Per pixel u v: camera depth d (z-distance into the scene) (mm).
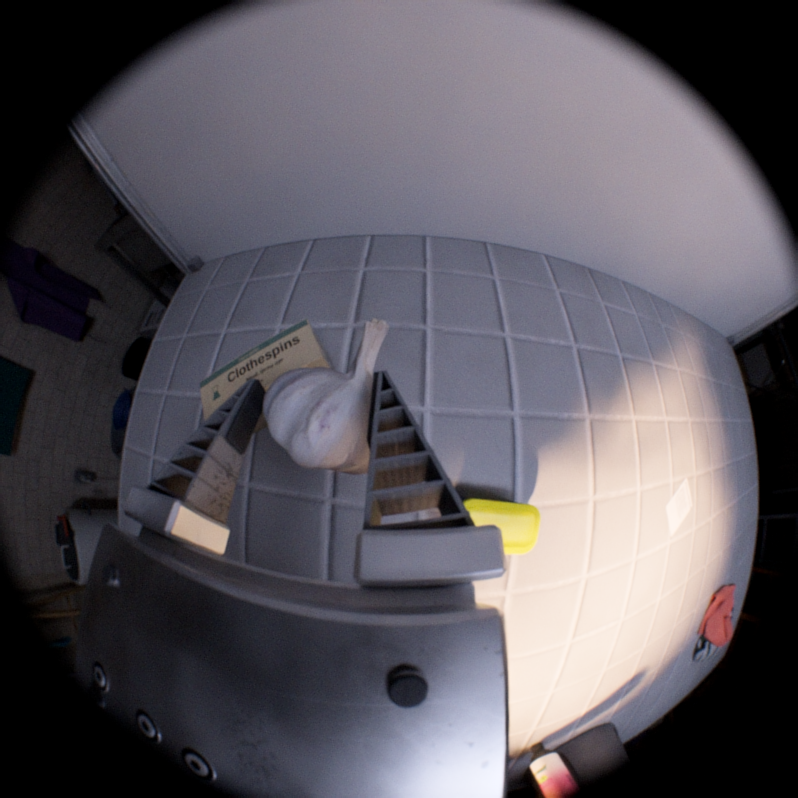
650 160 108
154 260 487
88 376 595
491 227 342
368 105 156
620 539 219
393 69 106
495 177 247
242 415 82
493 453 268
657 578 183
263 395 98
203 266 400
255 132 167
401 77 117
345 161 241
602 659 149
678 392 280
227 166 207
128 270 459
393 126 188
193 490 54
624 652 142
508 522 199
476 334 316
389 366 304
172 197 221
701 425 255
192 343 332
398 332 319
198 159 175
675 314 342
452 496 53
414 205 320
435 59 89
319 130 187
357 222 358
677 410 270
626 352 306
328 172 257
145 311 943
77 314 425
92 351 605
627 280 355
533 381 294
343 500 257
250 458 272
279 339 224
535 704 136
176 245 324
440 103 149
